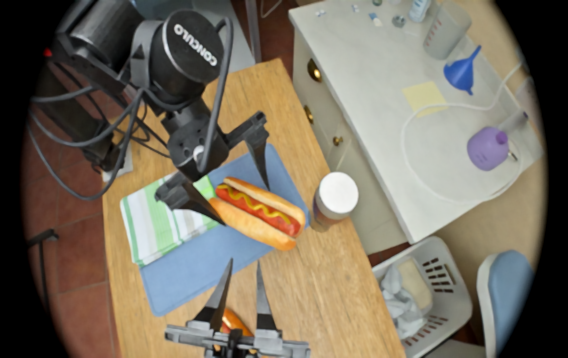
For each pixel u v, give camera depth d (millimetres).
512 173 605
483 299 501
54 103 352
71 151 1624
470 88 698
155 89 216
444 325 1047
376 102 684
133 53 197
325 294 504
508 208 785
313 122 1051
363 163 749
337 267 523
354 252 533
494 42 643
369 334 475
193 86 208
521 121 512
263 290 270
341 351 466
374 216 794
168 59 183
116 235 549
